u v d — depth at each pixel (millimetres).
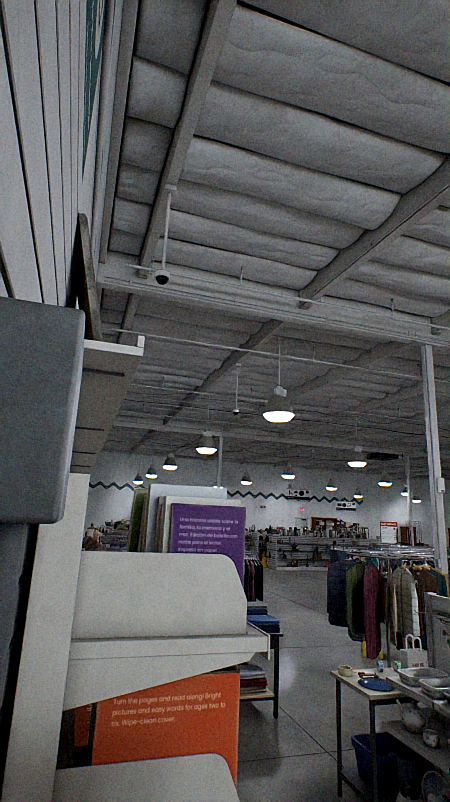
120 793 631
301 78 3445
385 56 3306
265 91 3603
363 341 8950
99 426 1459
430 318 7701
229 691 705
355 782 3105
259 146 4161
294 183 4600
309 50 3261
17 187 284
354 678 3295
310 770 3536
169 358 10448
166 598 706
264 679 4555
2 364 202
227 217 5287
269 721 4367
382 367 10415
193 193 4902
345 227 5352
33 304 212
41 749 573
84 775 623
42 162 368
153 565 711
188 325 8582
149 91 3587
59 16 363
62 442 202
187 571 724
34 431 200
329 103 3679
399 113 3694
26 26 255
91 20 795
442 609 3106
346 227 5351
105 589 683
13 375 202
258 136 4036
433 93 3537
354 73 3410
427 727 2876
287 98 3667
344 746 3944
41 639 599
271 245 5821
